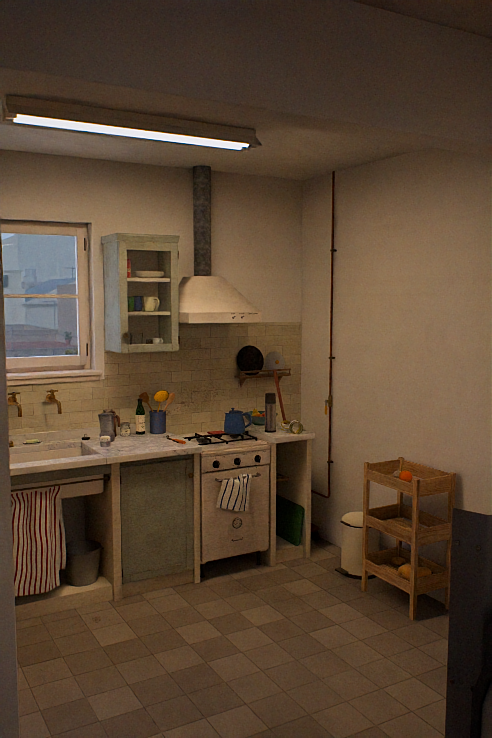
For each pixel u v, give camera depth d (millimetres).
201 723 2889
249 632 3673
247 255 4914
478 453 3763
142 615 3866
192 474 4182
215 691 3123
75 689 3137
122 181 4410
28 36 1571
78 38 1626
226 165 4517
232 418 4547
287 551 4661
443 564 4038
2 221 4167
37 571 3786
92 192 4322
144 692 3114
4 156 4044
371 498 4584
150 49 1715
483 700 1918
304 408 5223
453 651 2138
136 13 1689
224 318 4376
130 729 2848
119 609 3939
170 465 4138
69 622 3781
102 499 4131
